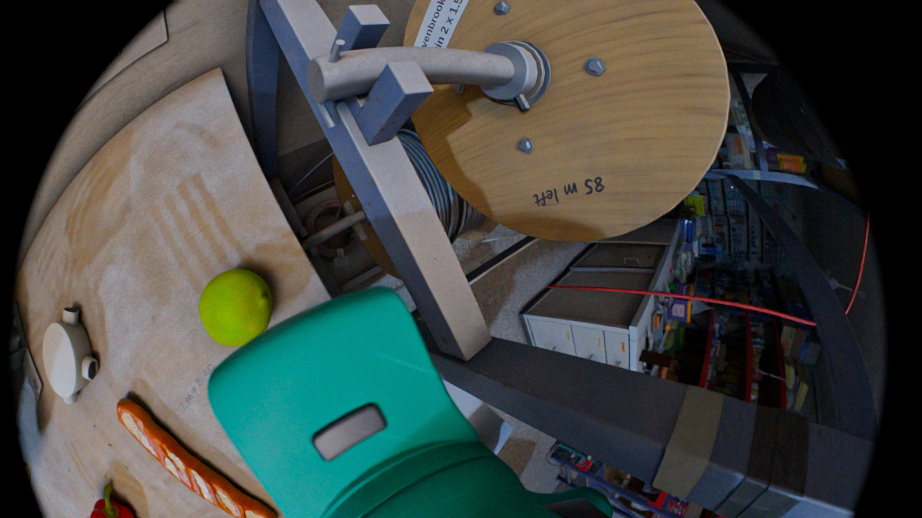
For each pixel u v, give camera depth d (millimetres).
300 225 483
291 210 462
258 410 51
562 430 118
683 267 1549
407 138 429
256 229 192
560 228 192
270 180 414
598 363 116
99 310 91
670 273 1410
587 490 342
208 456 191
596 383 107
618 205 140
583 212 166
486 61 89
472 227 663
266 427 53
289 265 220
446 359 188
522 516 60
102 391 98
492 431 660
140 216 107
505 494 68
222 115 127
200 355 180
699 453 56
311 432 59
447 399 81
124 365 121
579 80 93
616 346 1118
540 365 136
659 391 85
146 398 141
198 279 168
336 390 61
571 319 1281
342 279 927
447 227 543
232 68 109
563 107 117
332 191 823
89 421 79
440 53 75
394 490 62
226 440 204
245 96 177
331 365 60
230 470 207
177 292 155
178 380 167
